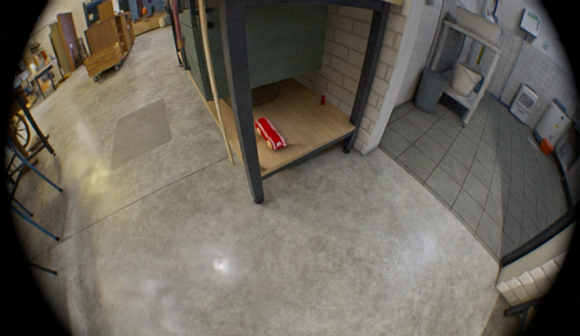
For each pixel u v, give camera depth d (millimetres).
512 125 1471
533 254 303
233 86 391
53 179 672
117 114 1187
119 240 562
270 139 698
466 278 497
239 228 683
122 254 525
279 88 956
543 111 1256
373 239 666
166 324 390
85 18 2870
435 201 776
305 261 611
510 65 1571
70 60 2805
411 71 1143
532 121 1507
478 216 696
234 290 524
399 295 507
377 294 520
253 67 645
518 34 1189
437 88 1143
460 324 364
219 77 593
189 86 1438
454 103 1529
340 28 735
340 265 601
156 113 1175
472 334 311
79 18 2674
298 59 734
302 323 461
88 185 712
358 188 828
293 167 897
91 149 904
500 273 454
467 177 878
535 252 297
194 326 412
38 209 482
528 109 1422
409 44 586
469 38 1748
